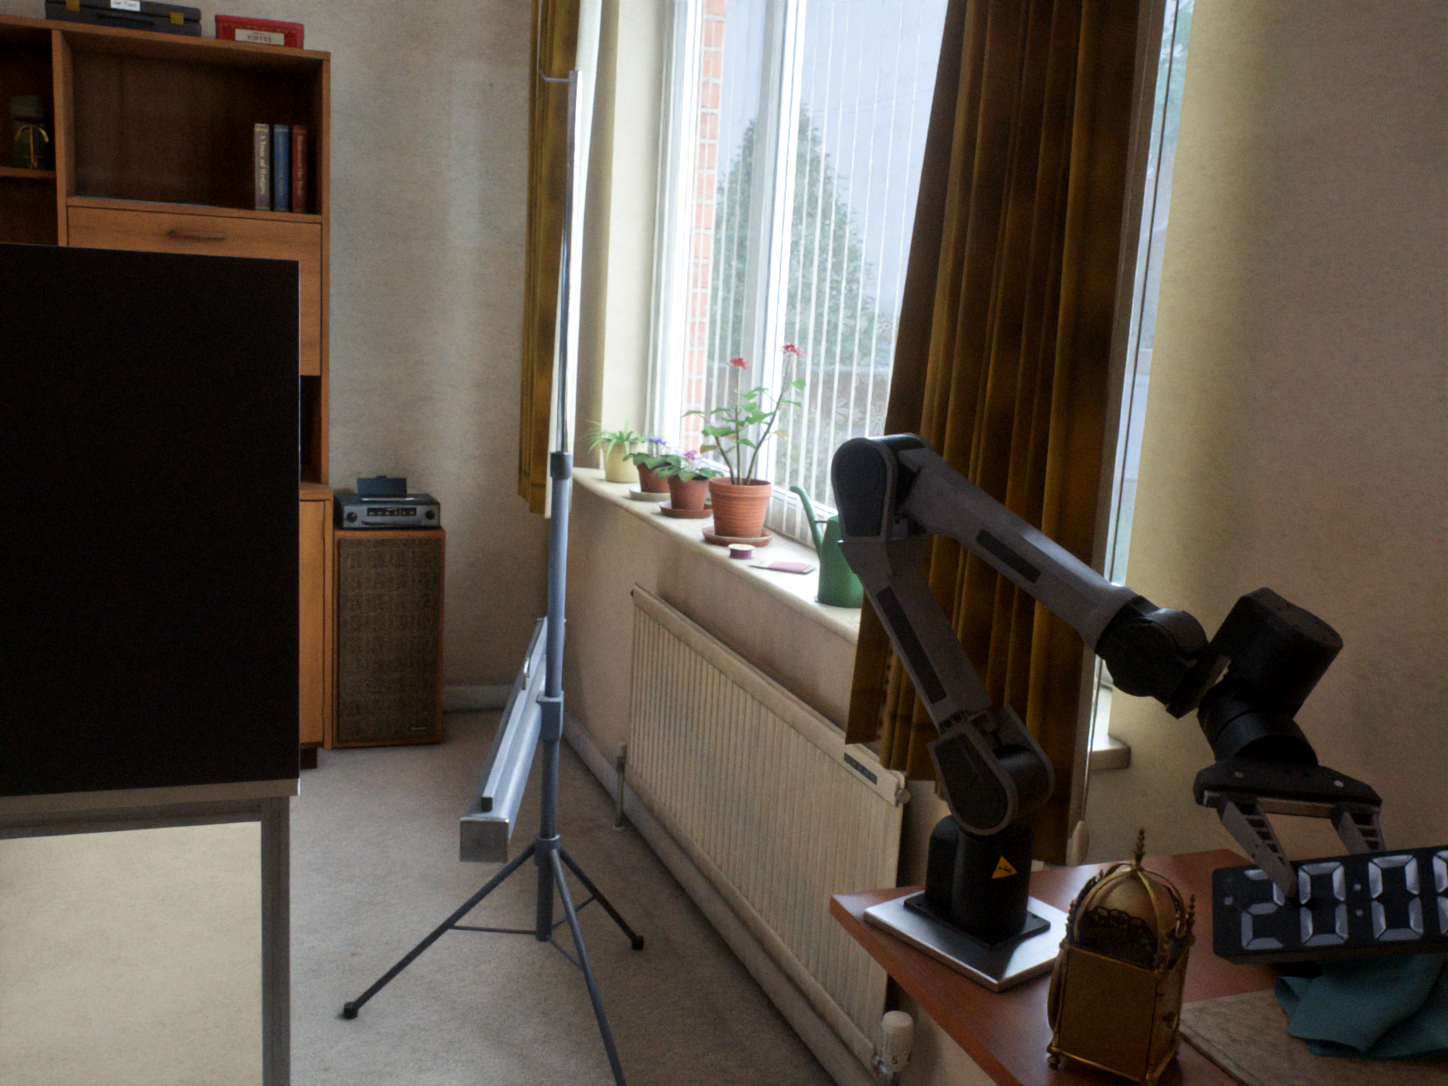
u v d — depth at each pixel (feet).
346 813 10.727
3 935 7.014
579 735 12.261
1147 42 4.239
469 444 12.923
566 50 10.388
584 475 11.320
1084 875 4.285
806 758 7.378
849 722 5.791
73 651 4.803
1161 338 4.946
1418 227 3.909
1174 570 4.899
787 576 7.823
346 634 11.888
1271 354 4.446
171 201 11.528
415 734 12.268
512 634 13.449
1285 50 4.370
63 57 10.212
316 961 8.434
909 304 5.434
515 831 10.578
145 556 4.820
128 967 6.775
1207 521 4.736
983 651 5.047
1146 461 5.033
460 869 9.849
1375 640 4.072
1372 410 4.070
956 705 3.739
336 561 11.774
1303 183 4.308
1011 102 4.802
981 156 4.834
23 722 4.795
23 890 7.515
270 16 11.588
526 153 12.577
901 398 5.520
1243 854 4.597
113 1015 6.343
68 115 10.581
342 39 11.825
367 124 12.035
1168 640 3.316
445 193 12.389
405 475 12.765
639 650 10.094
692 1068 7.528
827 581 7.154
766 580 7.704
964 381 5.026
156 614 4.871
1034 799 3.729
